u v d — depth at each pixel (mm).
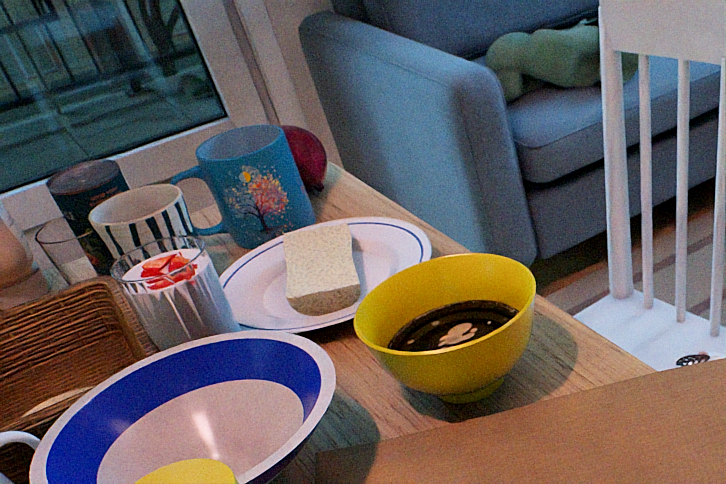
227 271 862
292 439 563
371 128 2186
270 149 888
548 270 2327
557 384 691
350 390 718
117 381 642
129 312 738
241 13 2238
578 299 2189
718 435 616
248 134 942
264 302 833
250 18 2248
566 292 2221
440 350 610
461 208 1975
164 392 655
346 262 823
